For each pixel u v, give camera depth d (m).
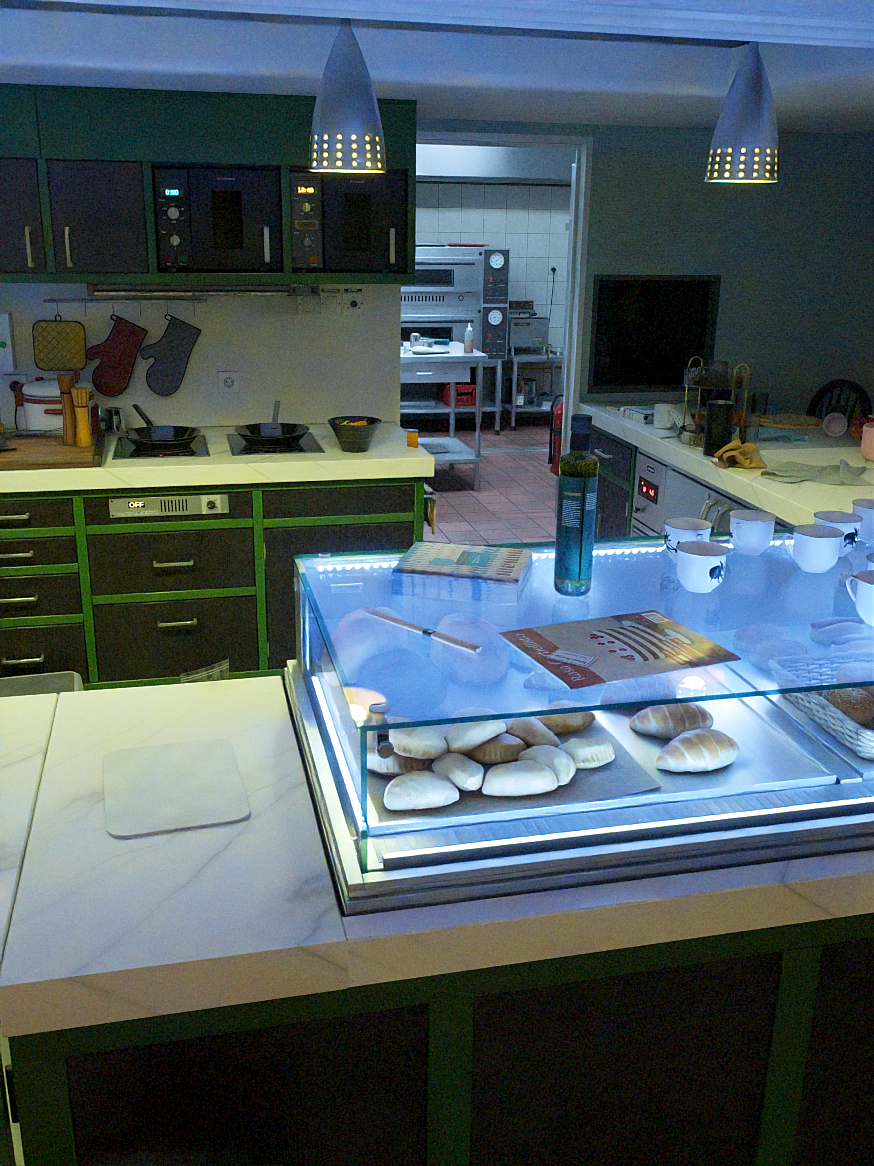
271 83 3.490
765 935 1.516
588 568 1.781
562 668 1.501
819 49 2.775
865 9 2.101
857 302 5.380
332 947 1.328
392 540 4.068
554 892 1.432
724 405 3.972
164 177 3.877
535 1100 1.520
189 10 2.979
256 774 1.719
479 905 1.402
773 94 3.556
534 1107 1.524
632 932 1.428
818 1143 1.679
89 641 3.921
